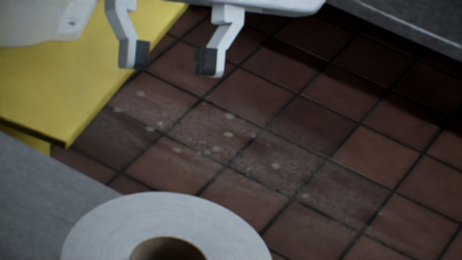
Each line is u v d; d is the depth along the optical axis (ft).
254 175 8.341
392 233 8.106
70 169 3.674
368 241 8.013
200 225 2.473
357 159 8.635
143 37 4.755
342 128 8.875
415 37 8.495
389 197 8.387
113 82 4.513
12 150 3.699
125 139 8.421
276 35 9.645
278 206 8.139
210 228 2.470
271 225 7.999
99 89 4.469
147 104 8.749
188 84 8.996
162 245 2.444
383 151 8.747
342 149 8.695
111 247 2.389
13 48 4.578
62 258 2.347
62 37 4.649
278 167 8.441
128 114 8.635
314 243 7.922
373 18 8.589
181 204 2.511
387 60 9.614
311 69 9.370
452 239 8.160
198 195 8.112
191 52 9.306
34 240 3.430
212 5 2.691
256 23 9.730
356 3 8.597
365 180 8.475
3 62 4.505
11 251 3.385
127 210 2.474
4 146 3.708
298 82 9.219
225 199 8.112
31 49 4.590
